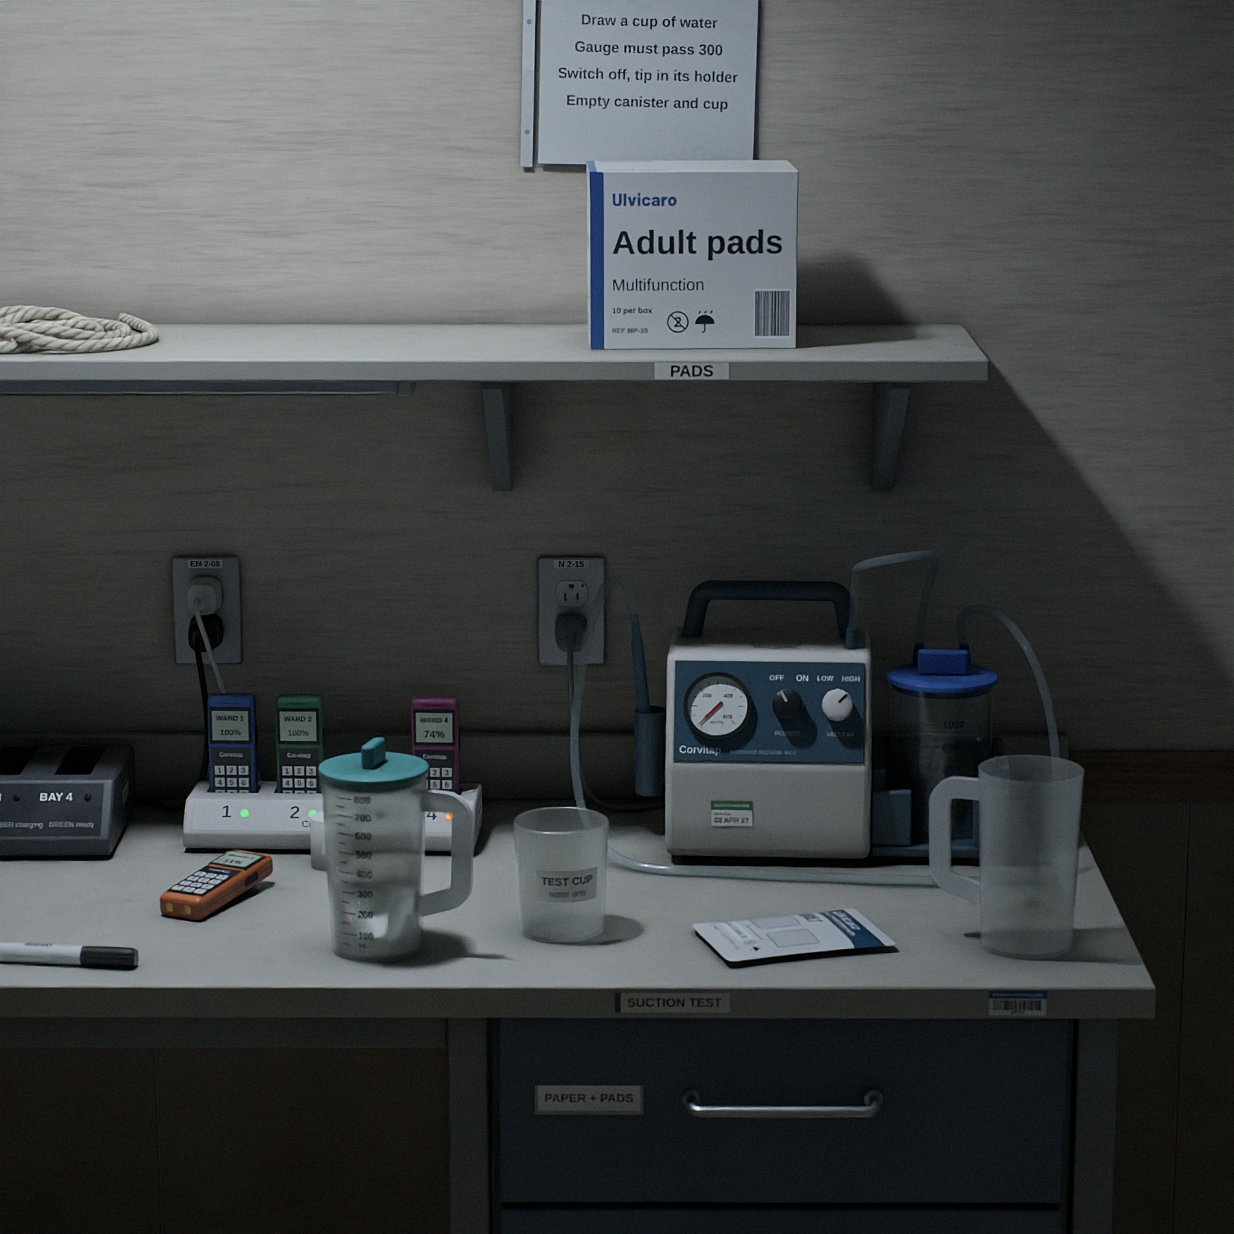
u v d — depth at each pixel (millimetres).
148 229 3167
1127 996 2708
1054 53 3123
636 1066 2744
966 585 3243
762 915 2900
